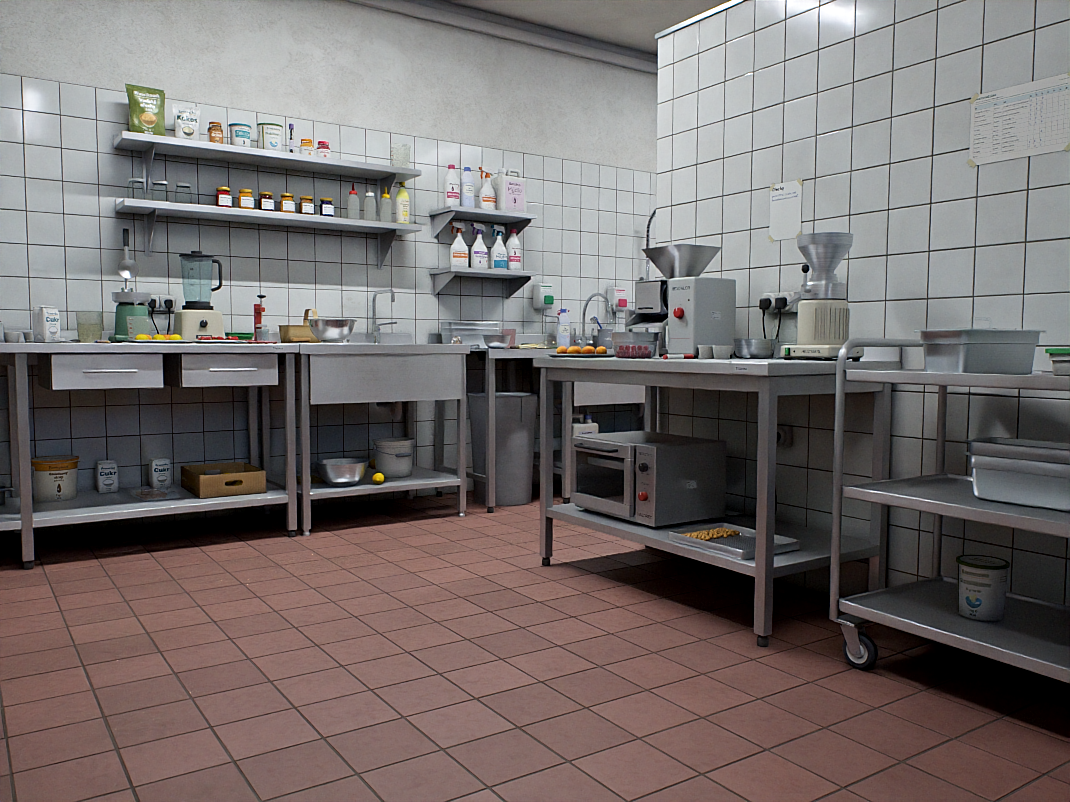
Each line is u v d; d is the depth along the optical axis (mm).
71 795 1714
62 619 2813
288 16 4542
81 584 3224
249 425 4493
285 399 3987
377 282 4905
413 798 1708
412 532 4146
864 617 2340
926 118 2743
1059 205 2425
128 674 2345
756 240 3338
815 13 3076
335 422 4815
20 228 3922
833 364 2648
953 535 2719
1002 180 2553
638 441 3230
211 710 2116
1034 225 2482
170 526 4262
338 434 4829
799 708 2141
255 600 3030
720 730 2016
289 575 3362
